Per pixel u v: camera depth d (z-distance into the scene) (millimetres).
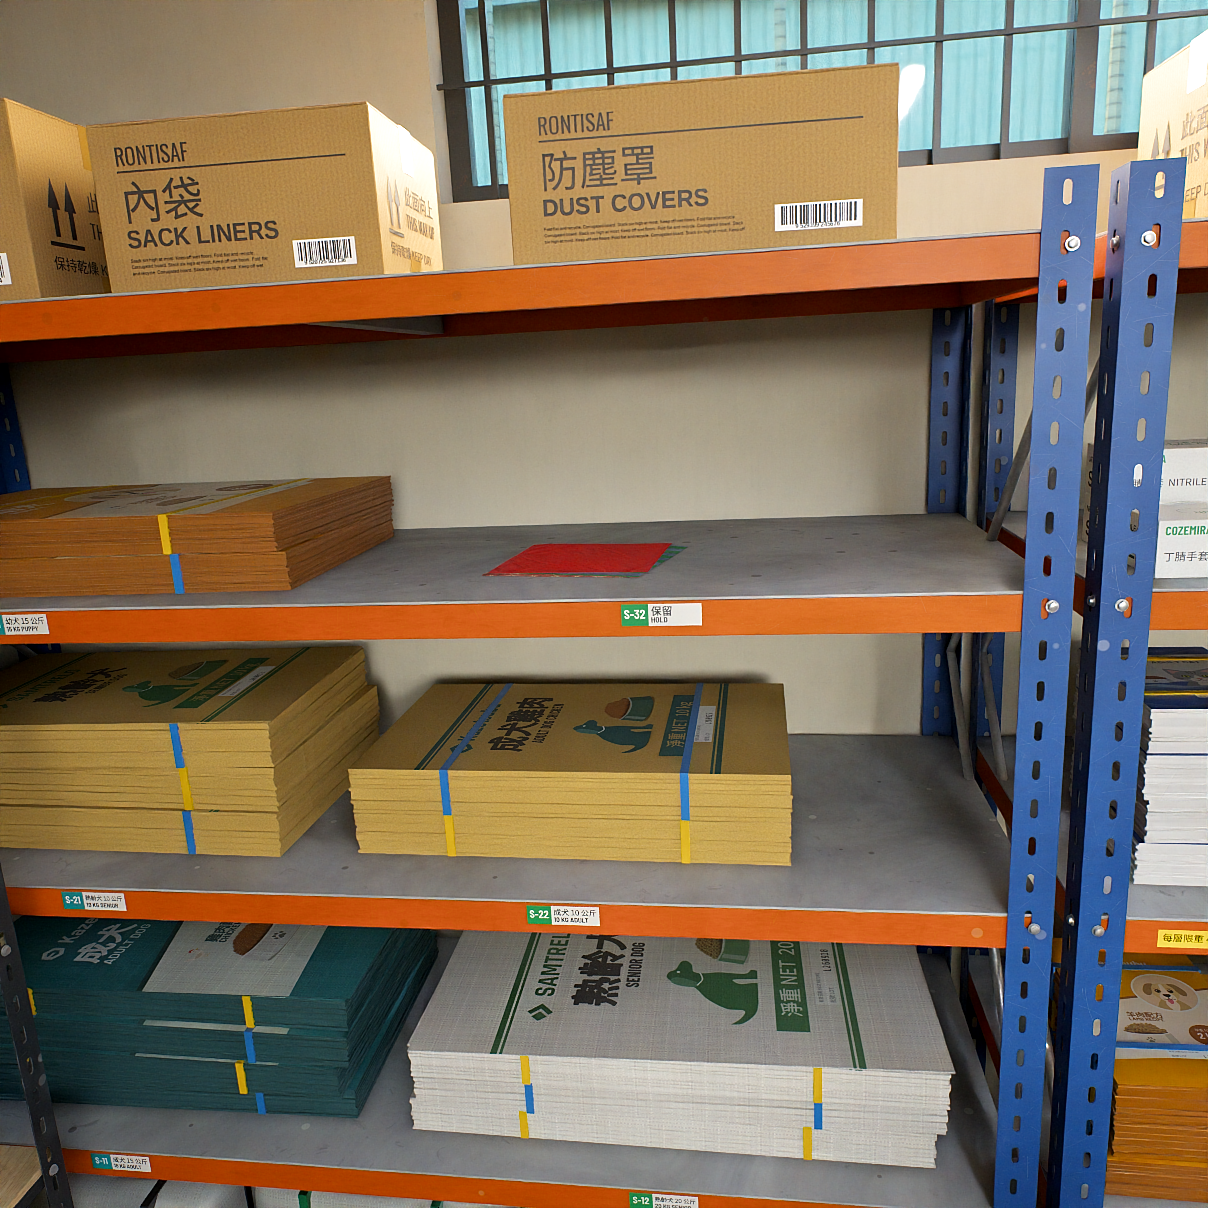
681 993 1567
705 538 1587
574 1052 1443
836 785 1623
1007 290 1323
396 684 1960
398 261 1320
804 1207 1373
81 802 1522
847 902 1272
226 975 1583
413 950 1795
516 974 1639
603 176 1156
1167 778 1242
